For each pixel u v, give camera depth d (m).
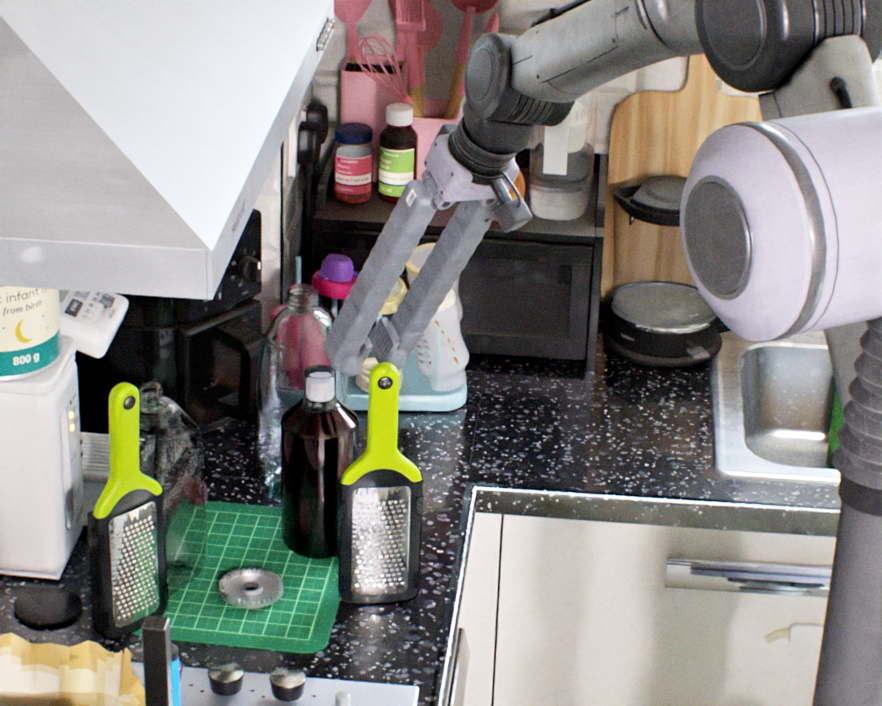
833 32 1.654
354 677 2.311
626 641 2.790
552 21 1.983
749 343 3.076
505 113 2.055
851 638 1.417
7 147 1.494
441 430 2.818
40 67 1.513
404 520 2.398
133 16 1.675
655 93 3.032
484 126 2.091
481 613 2.790
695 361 2.999
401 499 2.384
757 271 1.264
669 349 2.987
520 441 2.798
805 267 1.248
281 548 2.538
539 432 2.822
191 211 1.487
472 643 2.811
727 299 1.296
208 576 2.477
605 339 3.052
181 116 1.592
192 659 2.329
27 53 1.518
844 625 1.416
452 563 2.526
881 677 1.432
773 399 3.113
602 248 2.905
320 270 2.886
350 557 2.411
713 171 1.288
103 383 2.711
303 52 1.842
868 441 1.352
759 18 1.644
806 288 1.255
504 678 2.831
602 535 2.723
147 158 1.506
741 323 1.305
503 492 2.686
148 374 2.697
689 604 2.757
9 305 2.302
